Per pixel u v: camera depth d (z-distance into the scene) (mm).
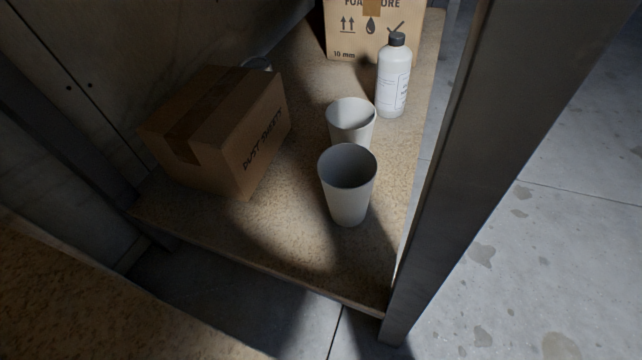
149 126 475
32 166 449
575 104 942
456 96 132
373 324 550
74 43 467
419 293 294
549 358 495
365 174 462
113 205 545
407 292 304
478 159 144
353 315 563
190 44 688
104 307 212
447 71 1136
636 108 907
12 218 354
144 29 572
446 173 159
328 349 528
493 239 647
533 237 643
